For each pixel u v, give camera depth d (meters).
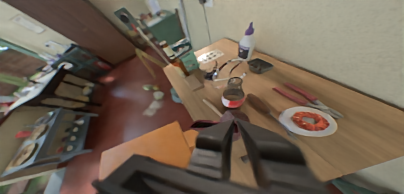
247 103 0.335
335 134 0.231
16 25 1.831
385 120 0.218
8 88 5.919
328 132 0.221
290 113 0.262
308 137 0.243
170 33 1.165
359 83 0.259
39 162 1.272
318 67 0.310
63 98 1.529
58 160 1.336
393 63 0.200
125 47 2.434
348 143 0.218
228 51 0.508
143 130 1.332
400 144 0.195
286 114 0.264
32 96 1.264
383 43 0.194
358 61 0.235
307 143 0.238
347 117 0.240
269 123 0.285
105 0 1.943
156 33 1.112
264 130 0.073
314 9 0.238
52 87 1.494
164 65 1.905
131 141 0.429
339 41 0.239
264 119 0.294
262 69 0.384
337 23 0.224
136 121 1.460
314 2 0.231
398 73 0.202
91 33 1.991
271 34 0.363
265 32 0.376
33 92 1.357
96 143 1.484
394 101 0.231
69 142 1.498
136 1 2.102
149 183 0.066
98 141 1.493
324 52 0.275
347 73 0.265
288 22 0.297
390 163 0.323
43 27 1.965
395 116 0.216
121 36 2.210
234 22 0.469
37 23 1.896
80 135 1.502
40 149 1.049
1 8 1.634
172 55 0.350
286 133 0.261
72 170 1.359
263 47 0.428
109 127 1.579
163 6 1.243
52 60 2.108
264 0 0.310
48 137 1.149
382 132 0.211
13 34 1.910
